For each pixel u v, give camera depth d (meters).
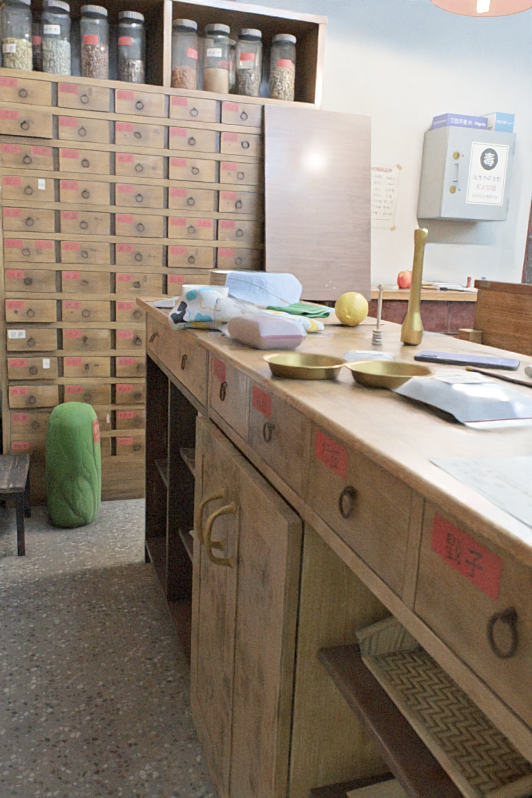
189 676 1.533
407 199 3.278
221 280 1.962
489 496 0.474
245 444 1.048
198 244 2.624
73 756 1.380
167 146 2.524
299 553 0.820
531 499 0.472
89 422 2.406
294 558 0.820
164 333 1.752
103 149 2.446
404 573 0.588
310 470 0.791
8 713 1.496
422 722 0.723
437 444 0.600
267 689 0.896
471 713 0.741
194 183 2.569
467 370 0.999
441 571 0.530
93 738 1.432
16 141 2.355
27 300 2.459
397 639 0.854
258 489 0.914
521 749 0.442
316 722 0.882
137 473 2.754
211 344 1.154
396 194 3.254
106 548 2.320
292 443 0.848
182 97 2.489
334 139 2.654
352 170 2.684
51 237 2.457
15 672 1.638
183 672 1.666
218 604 1.151
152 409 2.119
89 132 2.420
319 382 0.858
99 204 2.483
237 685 1.059
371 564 0.646
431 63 3.166
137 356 2.647
